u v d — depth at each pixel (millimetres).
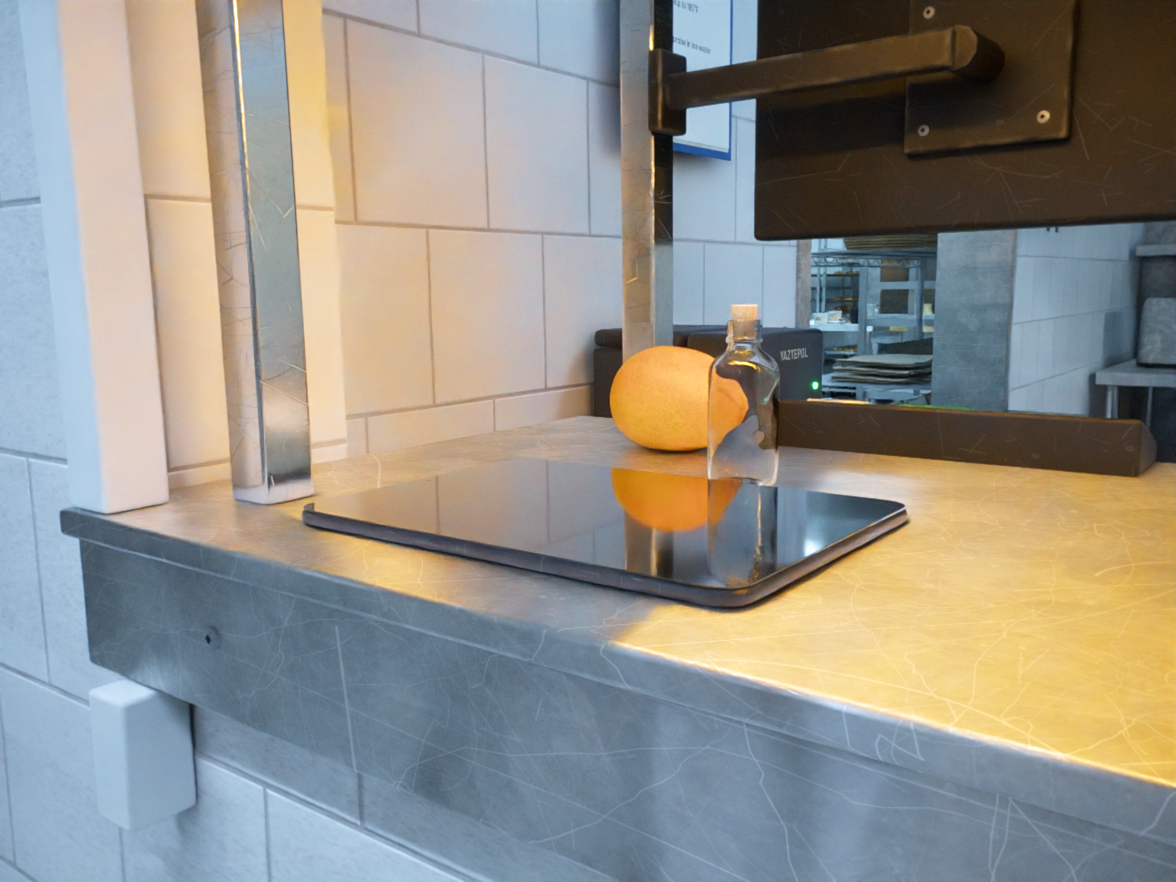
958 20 712
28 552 666
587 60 1023
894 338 9346
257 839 544
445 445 732
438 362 891
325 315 668
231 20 496
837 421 679
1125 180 674
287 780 520
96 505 521
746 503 485
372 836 483
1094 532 453
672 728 338
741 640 321
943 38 650
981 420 622
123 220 512
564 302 1026
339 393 682
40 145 505
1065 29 673
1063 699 274
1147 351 3074
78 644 641
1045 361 2615
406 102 839
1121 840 257
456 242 897
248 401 530
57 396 614
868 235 787
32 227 604
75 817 674
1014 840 274
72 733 661
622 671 318
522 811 387
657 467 630
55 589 650
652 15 775
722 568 374
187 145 582
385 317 839
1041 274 2509
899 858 295
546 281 1000
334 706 451
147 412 530
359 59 797
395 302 846
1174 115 653
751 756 321
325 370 671
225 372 539
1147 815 231
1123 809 234
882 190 771
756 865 325
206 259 597
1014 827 273
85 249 499
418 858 464
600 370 1044
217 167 519
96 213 501
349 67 790
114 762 545
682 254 1196
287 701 472
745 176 1300
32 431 640
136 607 546
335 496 556
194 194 588
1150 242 3524
